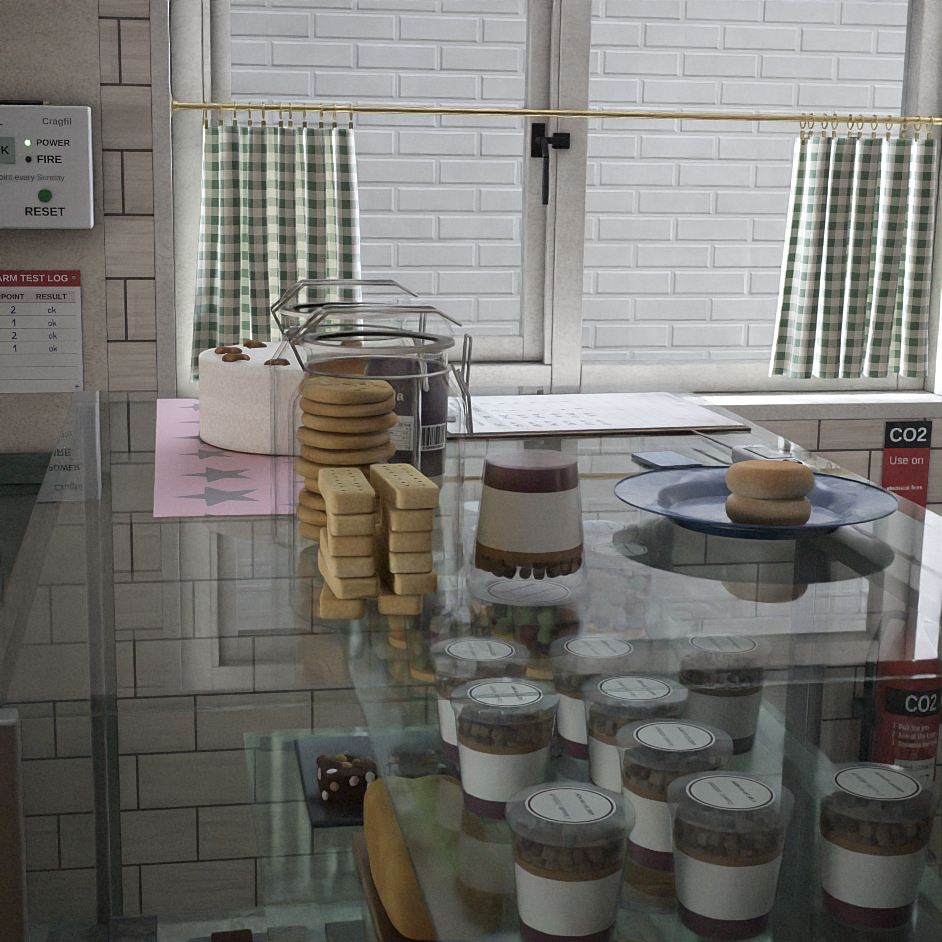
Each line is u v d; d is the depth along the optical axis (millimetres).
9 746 819
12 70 2567
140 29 2590
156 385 2705
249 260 2732
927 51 2963
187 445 1473
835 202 2893
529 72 2872
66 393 2681
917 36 2972
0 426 2673
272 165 2767
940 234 3017
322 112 2716
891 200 2915
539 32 2856
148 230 2654
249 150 2696
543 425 1584
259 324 2749
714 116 2845
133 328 2681
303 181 2775
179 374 2837
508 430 1554
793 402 2925
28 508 2707
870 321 3003
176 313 2816
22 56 2566
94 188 2625
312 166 2713
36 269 2634
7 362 2652
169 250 2664
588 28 2845
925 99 2981
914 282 2955
